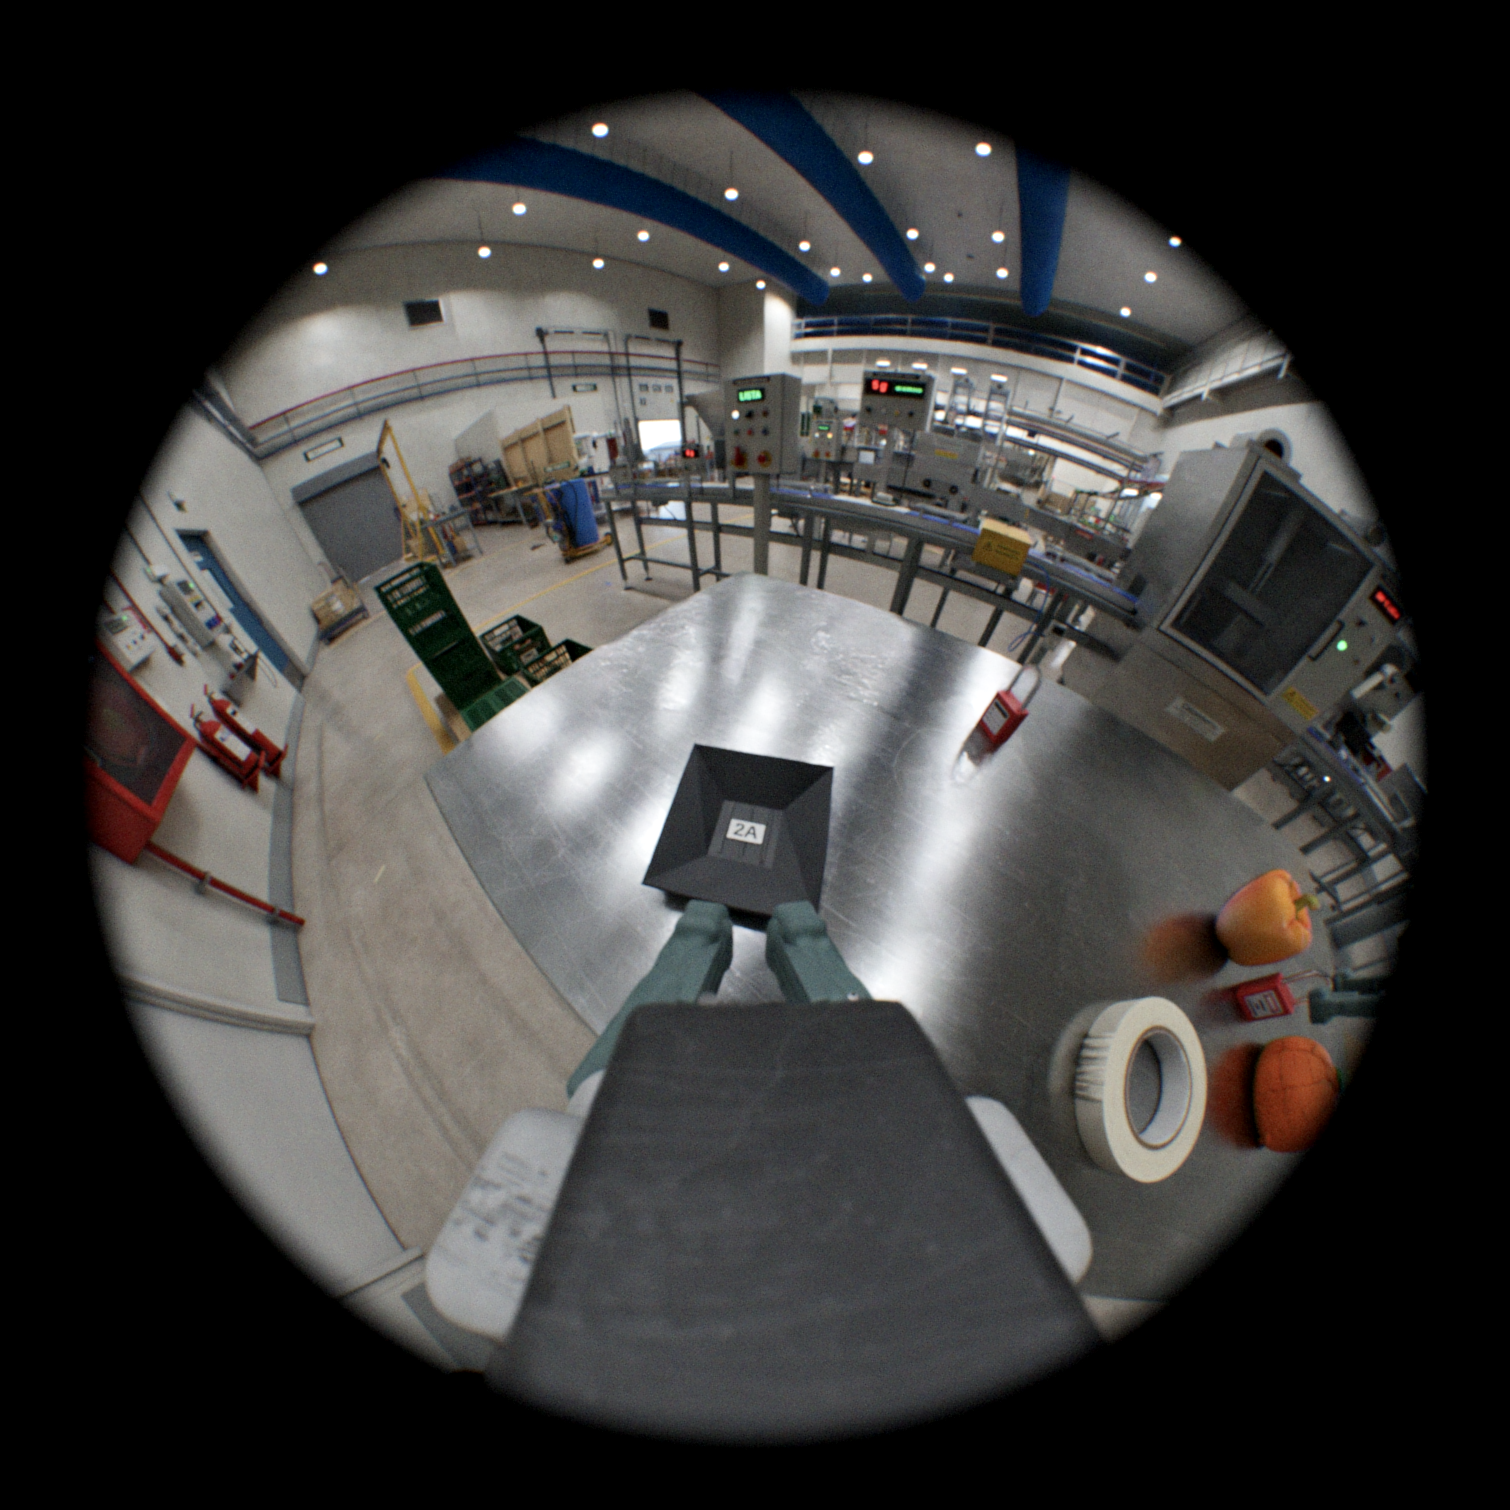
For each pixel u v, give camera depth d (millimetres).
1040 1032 145
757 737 306
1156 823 234
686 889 193
